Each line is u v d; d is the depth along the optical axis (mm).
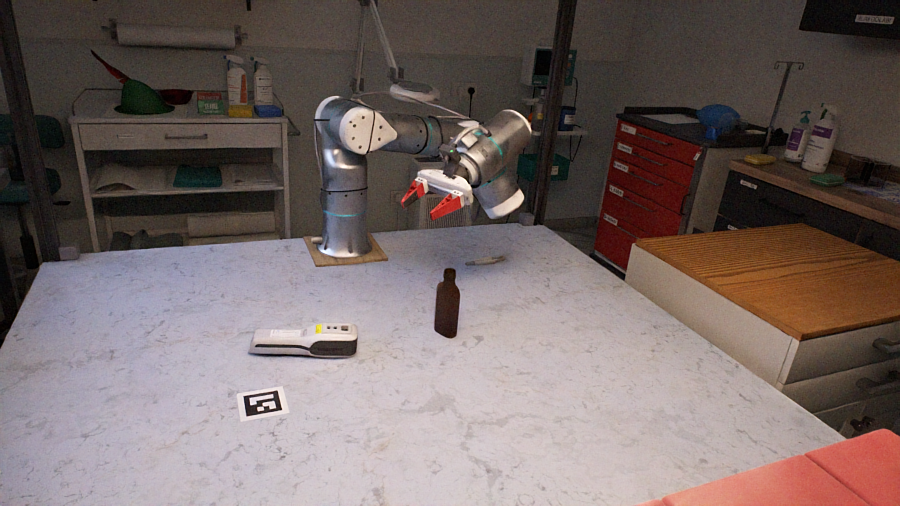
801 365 1481
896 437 312
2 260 1789
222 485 917
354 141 1510
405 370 1231
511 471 990
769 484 273
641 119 3074
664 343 1409
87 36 2775
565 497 947
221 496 898
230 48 2920
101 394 1091
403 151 1644
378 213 3678
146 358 1202
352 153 1626
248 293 1481
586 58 3773
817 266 1833
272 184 2923
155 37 2759
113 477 916
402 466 982
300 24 3087
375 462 986
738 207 2577
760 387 1270
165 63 2933
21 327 1270
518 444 1051
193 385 1134
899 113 2402
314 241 1710
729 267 1773
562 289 1634
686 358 1355
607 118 4011
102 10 2756
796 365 1472
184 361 1202
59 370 1146
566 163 3444
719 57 3199
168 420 1041
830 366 1535
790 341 1457
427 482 954
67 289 1432
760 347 1538
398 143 1602
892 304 1618
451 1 3321
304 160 3378
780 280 1712
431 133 1648
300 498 905
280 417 1070
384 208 3679
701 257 1830
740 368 1333
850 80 2570
